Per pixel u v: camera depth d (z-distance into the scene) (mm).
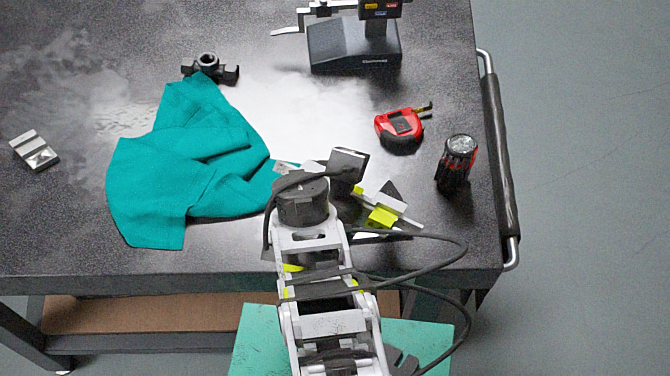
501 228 1394
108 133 1298
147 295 1832
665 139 2315
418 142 1288
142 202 1223
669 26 2496
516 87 2398
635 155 2292
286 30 1303
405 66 1354
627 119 2346
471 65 1354
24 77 1348
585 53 2452
